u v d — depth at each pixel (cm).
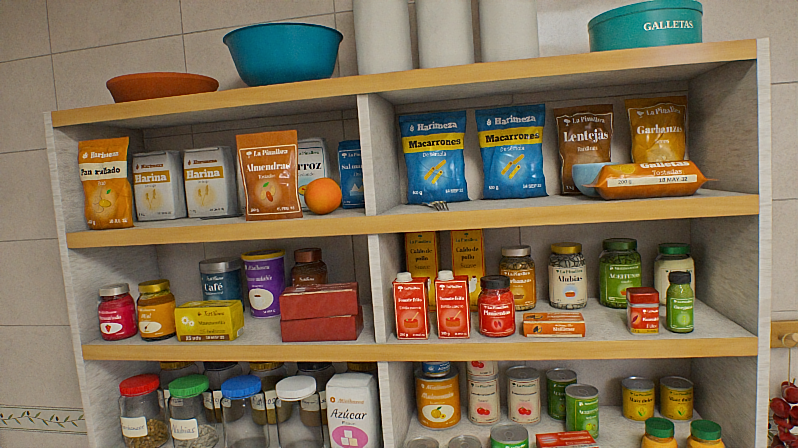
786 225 107.1
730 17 104.7
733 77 86.1
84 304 106.2
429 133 109.3
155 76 99.7
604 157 104.6
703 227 102.5
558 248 106.6
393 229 90.7
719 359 97.5
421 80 87.1
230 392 103.6
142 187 119.6
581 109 106.9
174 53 126.2
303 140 114.2
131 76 99.3
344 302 97.0
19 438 147.7
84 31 129.8
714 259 98.0
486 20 94.7
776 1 102.8
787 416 104.8
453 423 111.9
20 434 147.5
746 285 85.7
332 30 100.1
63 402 143.4
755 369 83.6
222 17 123.1
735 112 86.3
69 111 99.1
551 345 88.2
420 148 109.5
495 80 85.1
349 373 105.4
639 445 98.9
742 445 88.9
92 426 106.3
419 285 93.5
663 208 82.8
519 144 106.2
